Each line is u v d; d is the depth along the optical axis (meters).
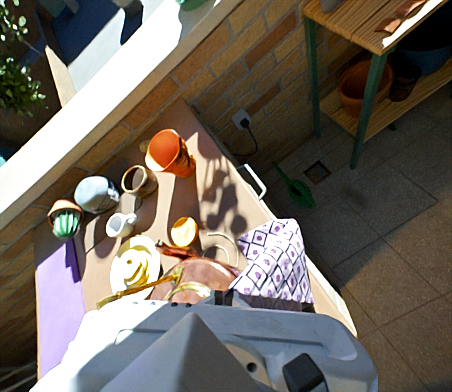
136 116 0.725
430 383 0.934
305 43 0.844
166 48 0.628
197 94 0.775
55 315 0.667
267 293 0.284
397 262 1.071
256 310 0.187
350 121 1.055
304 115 1.201
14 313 1.262
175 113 0.716
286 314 0.185
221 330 0.159
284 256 0.346
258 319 0.175
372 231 1.146
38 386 0.128
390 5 0.601
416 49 0.982
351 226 1.191
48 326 0.665
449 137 1.135
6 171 0.813
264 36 0.742
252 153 1.147
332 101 1.122
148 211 0.641
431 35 1.003
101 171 0.791
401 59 0.947
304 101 1.105
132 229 0.633
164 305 0.184
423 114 1.211
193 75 0.719
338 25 0.649
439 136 1.152
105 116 0.662
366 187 1.215
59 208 0.680
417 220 1.087
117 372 0.122
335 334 0.165
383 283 1.070
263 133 1.136
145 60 0.656
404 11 0.573
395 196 1.150
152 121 0.768
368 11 0.622
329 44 0.907
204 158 0.612
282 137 1.252
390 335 1.012
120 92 0.663
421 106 1.225
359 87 1.036
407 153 1.185
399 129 1.234
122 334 0.152
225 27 0.657
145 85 0.650
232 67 0.767
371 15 0.615
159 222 0.612
